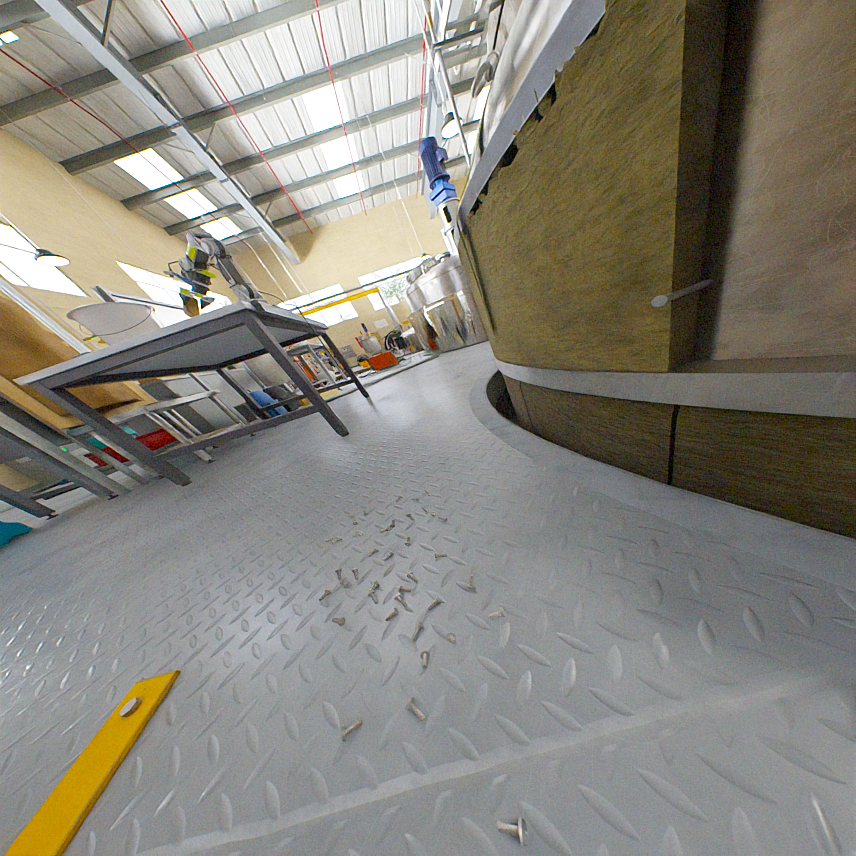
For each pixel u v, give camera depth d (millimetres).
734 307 282
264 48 4549
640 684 188
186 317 2254
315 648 286
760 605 208
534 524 353
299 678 262
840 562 217
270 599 372
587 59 231
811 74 182
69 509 1421
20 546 1030
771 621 198
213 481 1056
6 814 231
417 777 179
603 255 314
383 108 6137
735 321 288
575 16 219
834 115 184
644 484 358
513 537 343
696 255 273
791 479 304
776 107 199
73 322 3902
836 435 253
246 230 8465
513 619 253
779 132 204
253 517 636
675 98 205
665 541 278
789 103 194
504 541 342
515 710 195
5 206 3879
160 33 3929
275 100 5200
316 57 4880
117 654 363
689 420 352
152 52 4110
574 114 262
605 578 262
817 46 175
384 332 11531
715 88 211
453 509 434
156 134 5219
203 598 417
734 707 167
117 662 350
